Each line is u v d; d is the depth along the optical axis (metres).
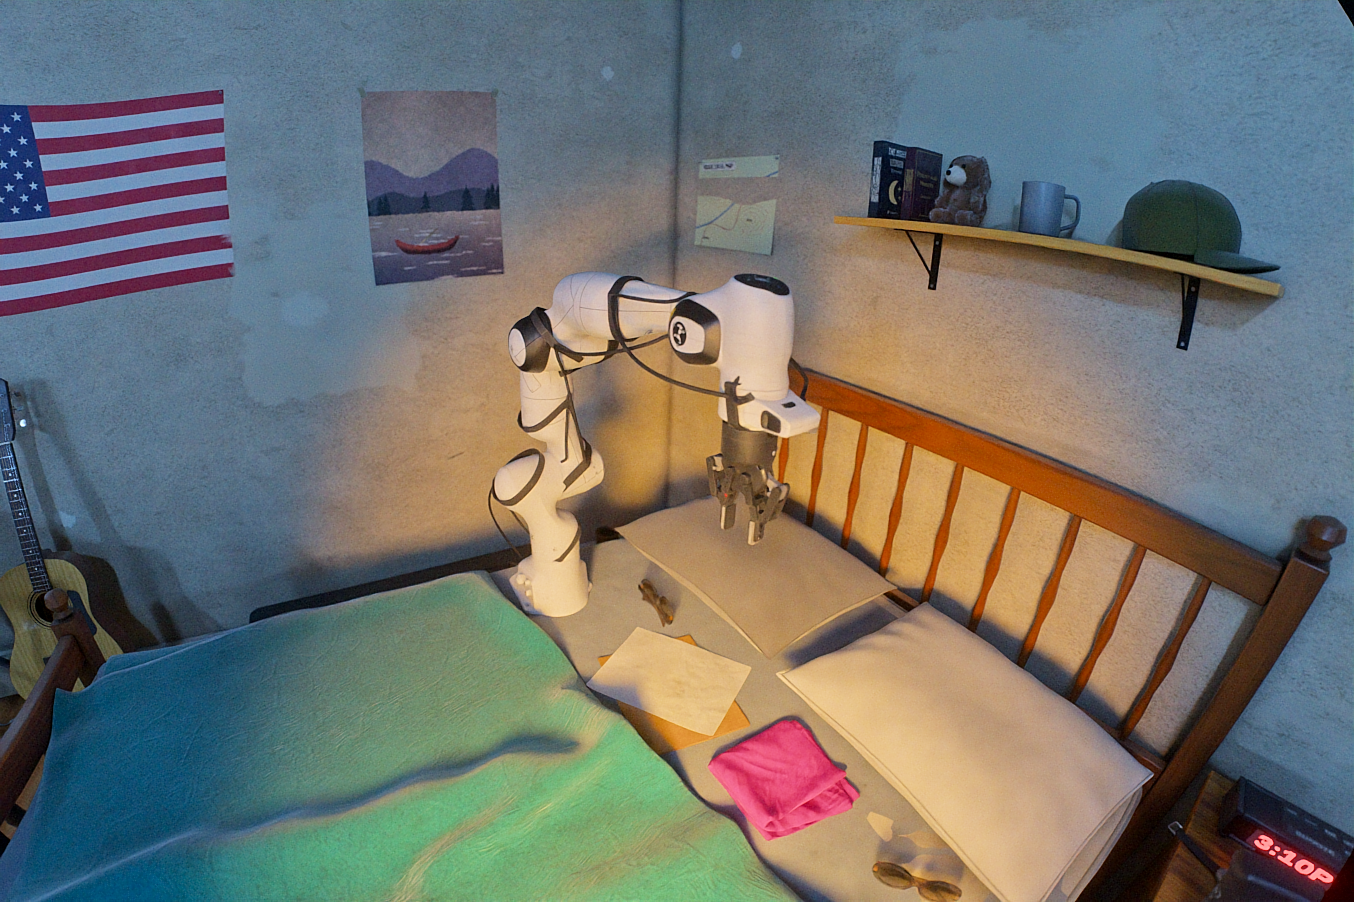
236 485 1.616
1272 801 0.567
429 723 0.978
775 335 0.658
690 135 1.933
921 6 1.074
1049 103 0.904
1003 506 1.187
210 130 1.251
